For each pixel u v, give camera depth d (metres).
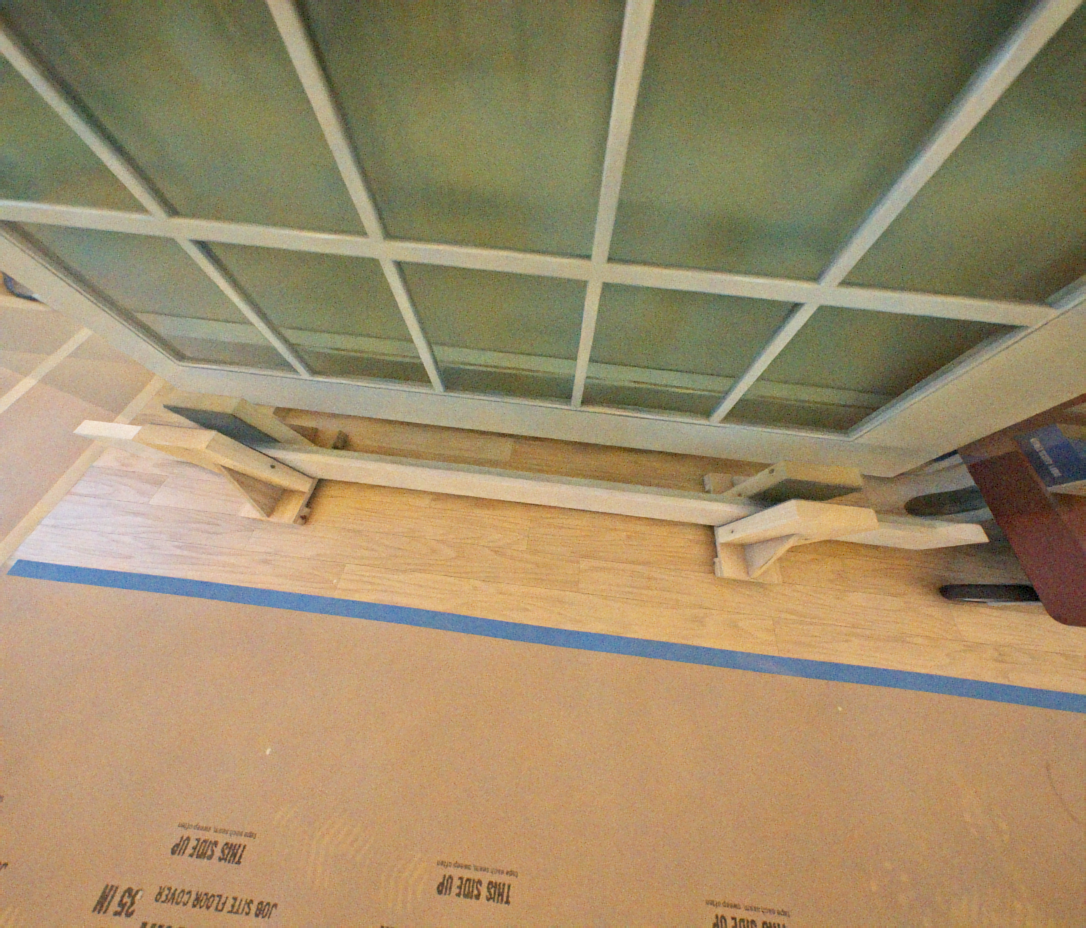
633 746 0.501
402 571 0.610
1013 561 0.661
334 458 0.557
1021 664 0.573
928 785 0.491
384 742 0.492
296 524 0.637
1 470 0.676
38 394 0.769
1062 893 0.443
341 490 0.682
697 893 0.431
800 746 0.508
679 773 0.488
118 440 0.576
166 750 0.479
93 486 0.667
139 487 0.669
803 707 0.532
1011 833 0.469
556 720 0.512
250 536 0.630
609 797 0.472
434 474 0.549
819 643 0.577
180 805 0.453
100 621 0.554
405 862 0.435
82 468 0.684
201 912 0.409
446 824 0.453
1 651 0.529
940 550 0.667
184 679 0.520
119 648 0.537
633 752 0.497
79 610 0.561
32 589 0.573
